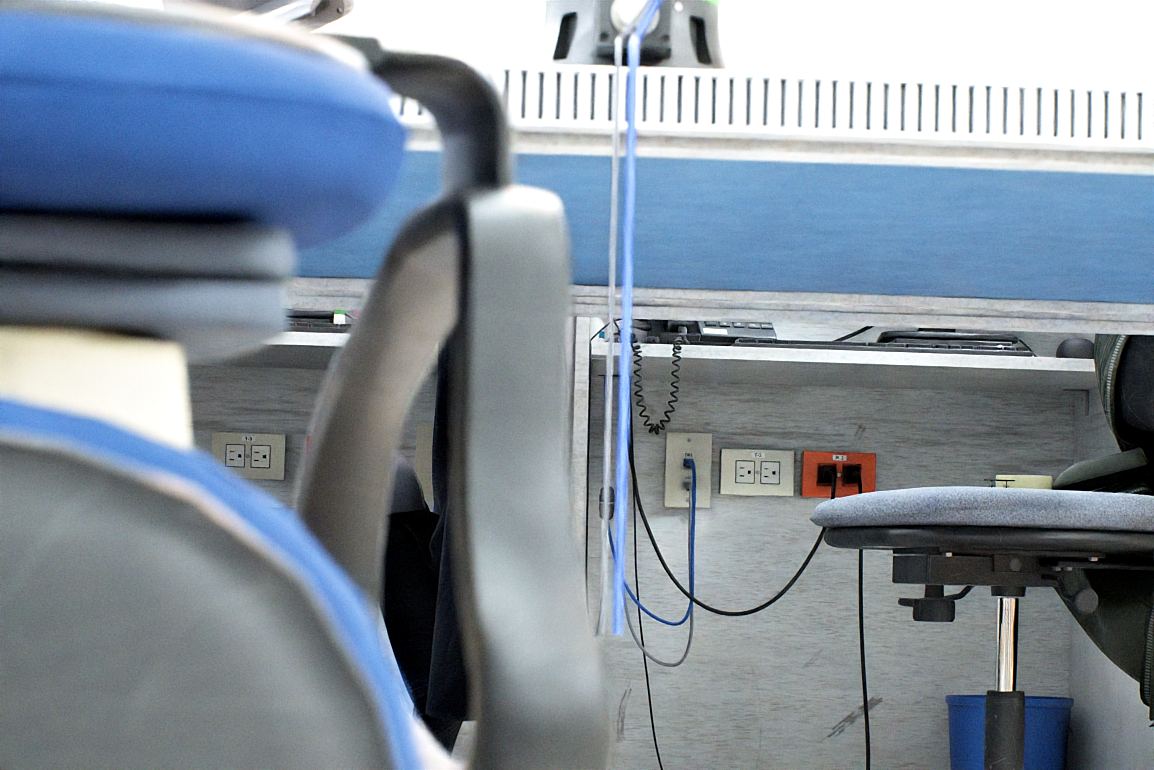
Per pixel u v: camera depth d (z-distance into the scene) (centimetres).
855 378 461.3
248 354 449.8
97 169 94.9
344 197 102.9
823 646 475.5
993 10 351.2
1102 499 361.6
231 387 474.1
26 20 93.9
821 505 385.0
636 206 275.7
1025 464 478.9
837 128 215.9
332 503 135.3
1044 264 310.3
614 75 216.1
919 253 304.5
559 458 107.9
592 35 221.8
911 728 475.3
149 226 101.5
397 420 132.9
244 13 291.5
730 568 475.7
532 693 101.3
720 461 474.7
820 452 473.5
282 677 87.9
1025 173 247.4
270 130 97.4
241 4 292.4
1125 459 395.9
